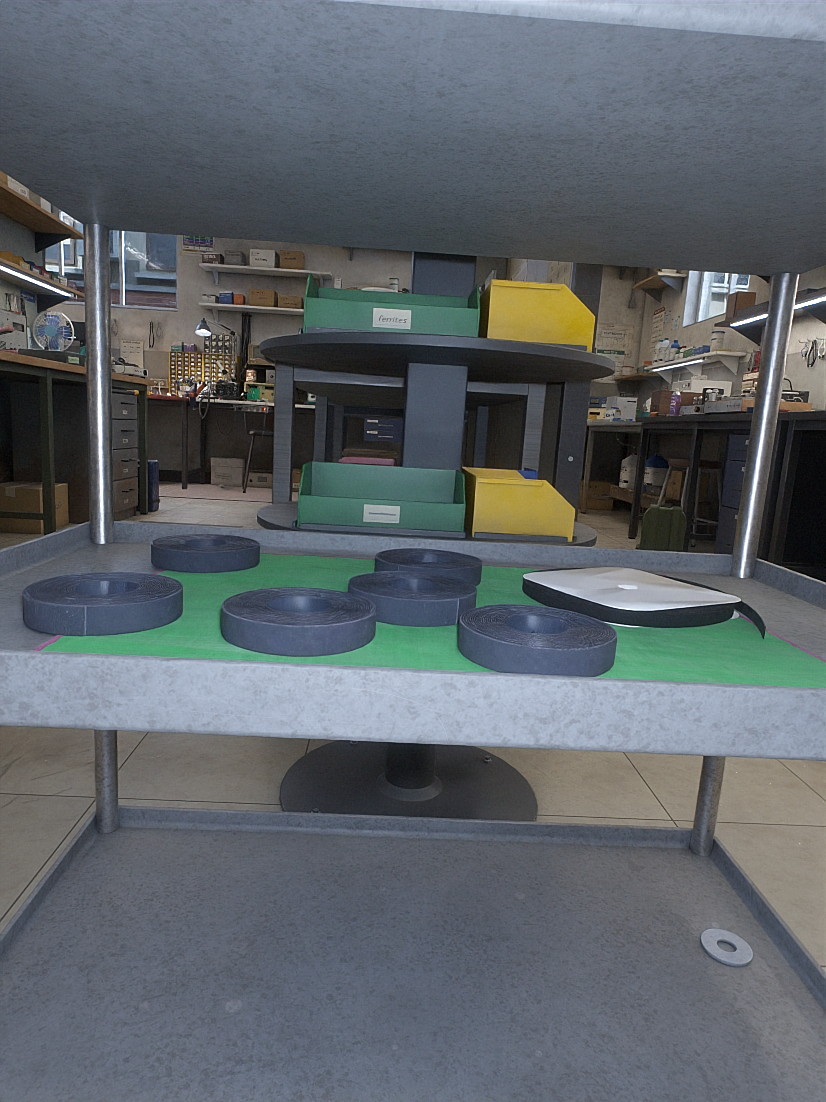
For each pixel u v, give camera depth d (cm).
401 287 637.3
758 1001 63.2
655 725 36.7
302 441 659.8
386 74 36.9
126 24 33.6
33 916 67.9
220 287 633.0
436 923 70.7
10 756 129.2
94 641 43.8
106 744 80.5
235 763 131.6
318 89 39.0
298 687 35.8
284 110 41.9
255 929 68.4
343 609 47.2
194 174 54.1
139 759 131.0
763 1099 53.7
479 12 31.0
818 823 122.9
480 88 37.8
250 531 78.5
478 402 205.1
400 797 119.5
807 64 33.5
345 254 630.9
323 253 630.2
